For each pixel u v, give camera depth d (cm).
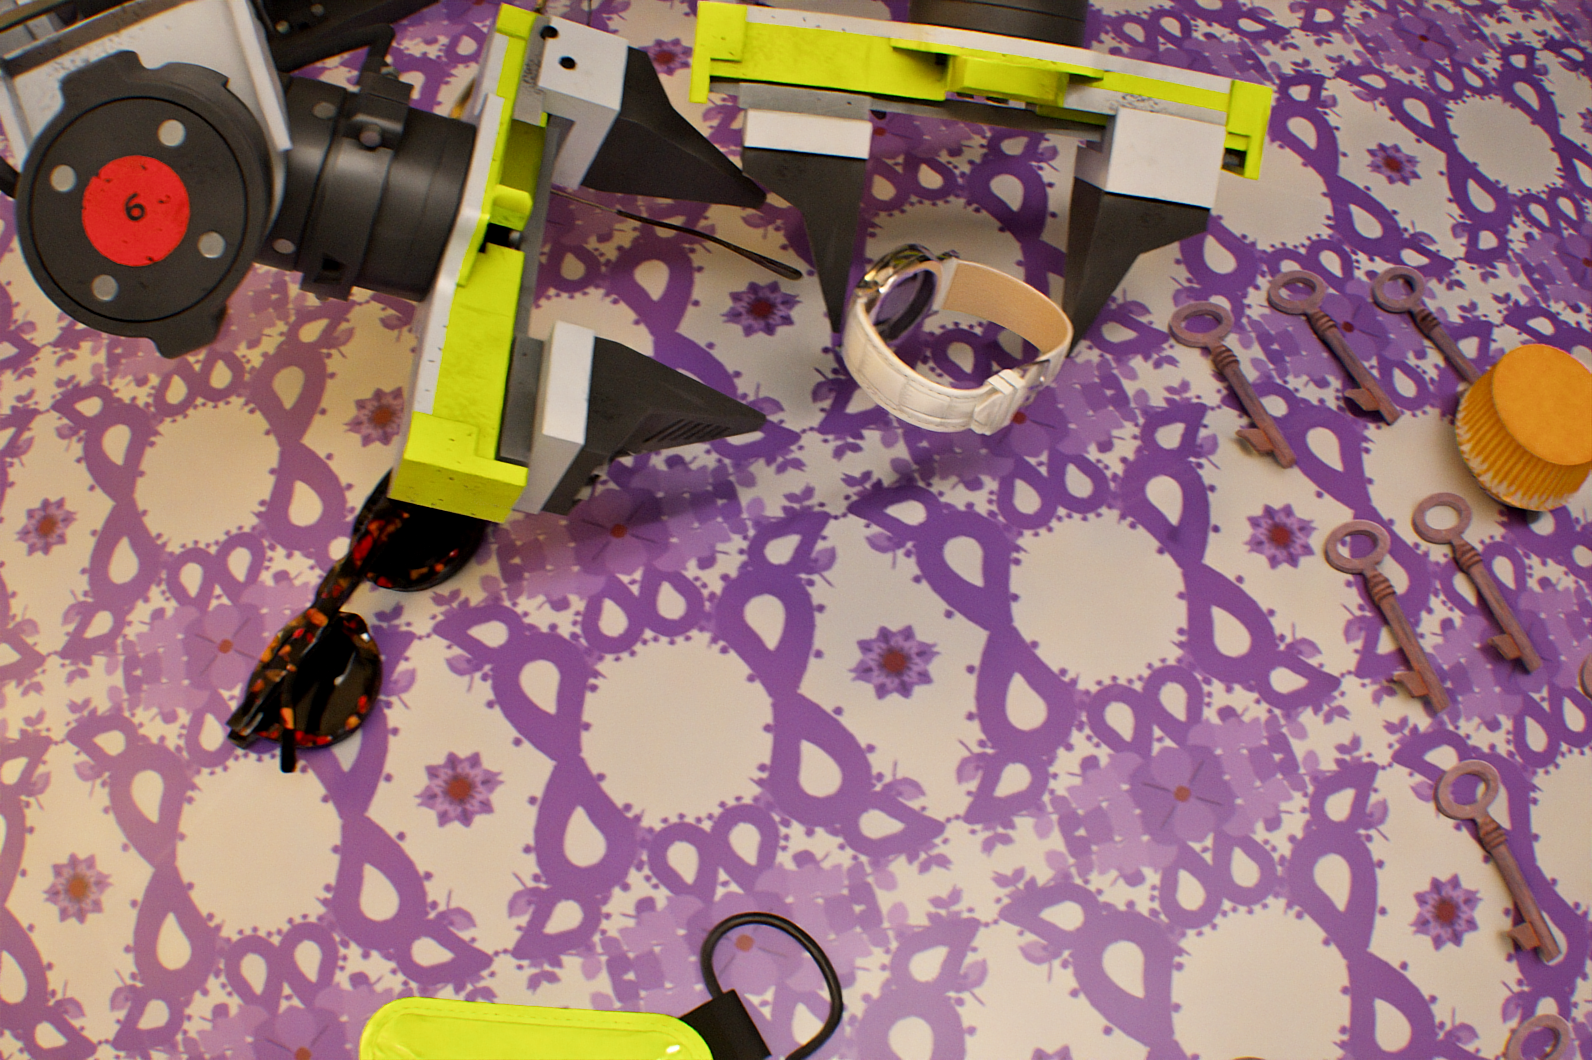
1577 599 44.2
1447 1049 37.1
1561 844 40.0
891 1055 37.9
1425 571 44.8
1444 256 51.4
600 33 39.7
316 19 55.8
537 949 39.4
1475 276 50.9
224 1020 38.0
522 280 35.6
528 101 37.0
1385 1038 37.4
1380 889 39.7
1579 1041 36.8
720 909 40.0
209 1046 37.6
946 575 45.0
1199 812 41.1
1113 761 42.0
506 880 40.4
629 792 41.7
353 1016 38.3
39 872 40.0
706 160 40.6
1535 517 45.8
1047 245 51.3
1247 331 49.5
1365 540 45.4
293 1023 38.1
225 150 25.5
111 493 46.8
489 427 32.3
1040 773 41.9
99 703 42.9
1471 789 41.1
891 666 43.6
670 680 43.4
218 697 43.1
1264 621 44.1
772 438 47.4
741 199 42.1
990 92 35.6
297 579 45.1
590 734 42.6
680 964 39.2
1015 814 41.3
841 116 37.7
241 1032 37.9
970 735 42.5
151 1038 37.6
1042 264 50.9
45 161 24.2
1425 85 56.2
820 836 41.0
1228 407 47.9
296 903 39.9
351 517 46.2
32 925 39.2
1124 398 48.1
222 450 47.5
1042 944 39.3
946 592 44.7
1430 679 41.7
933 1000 38.6
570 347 33.3
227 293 26.9
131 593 44.9
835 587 44.8
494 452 32.1
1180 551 45.3
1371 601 44.3
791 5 57.8
